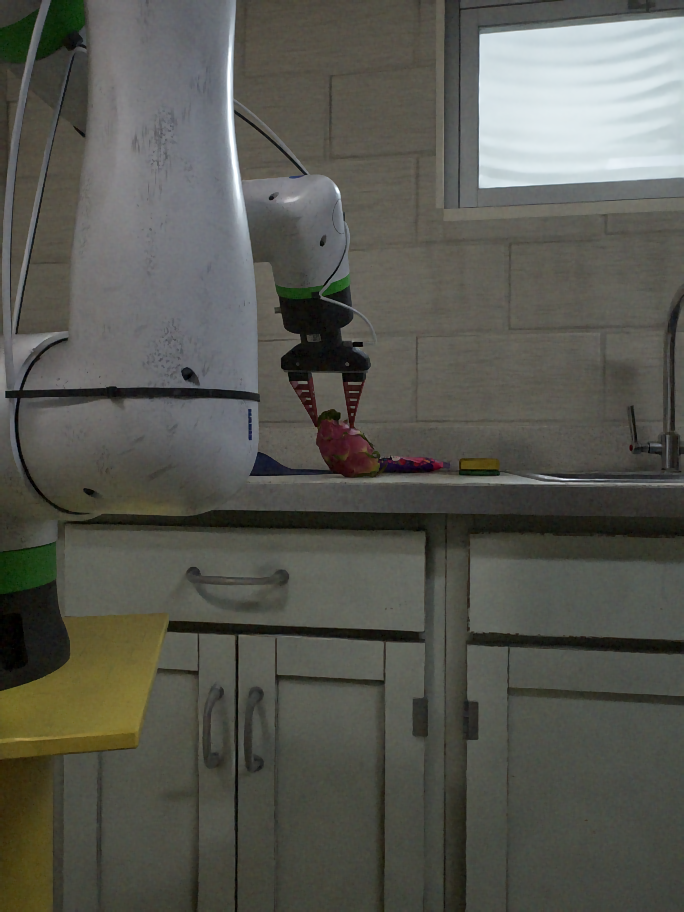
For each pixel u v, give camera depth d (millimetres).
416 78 1452
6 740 370
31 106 1585
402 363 1456
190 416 388
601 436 1380
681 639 819
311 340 899
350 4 1473
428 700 883
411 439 1437
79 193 406
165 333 382
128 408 382
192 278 387
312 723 894
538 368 1415
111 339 382
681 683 819
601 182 1492
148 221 381
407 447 1439
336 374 1478
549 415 1411
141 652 534
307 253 812
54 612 506
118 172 385
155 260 380
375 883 882
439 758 881
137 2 387
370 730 883
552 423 1414
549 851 849
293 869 898
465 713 850
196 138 397
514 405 1422
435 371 1446
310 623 886
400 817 869
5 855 461
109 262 382
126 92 389
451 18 1534
